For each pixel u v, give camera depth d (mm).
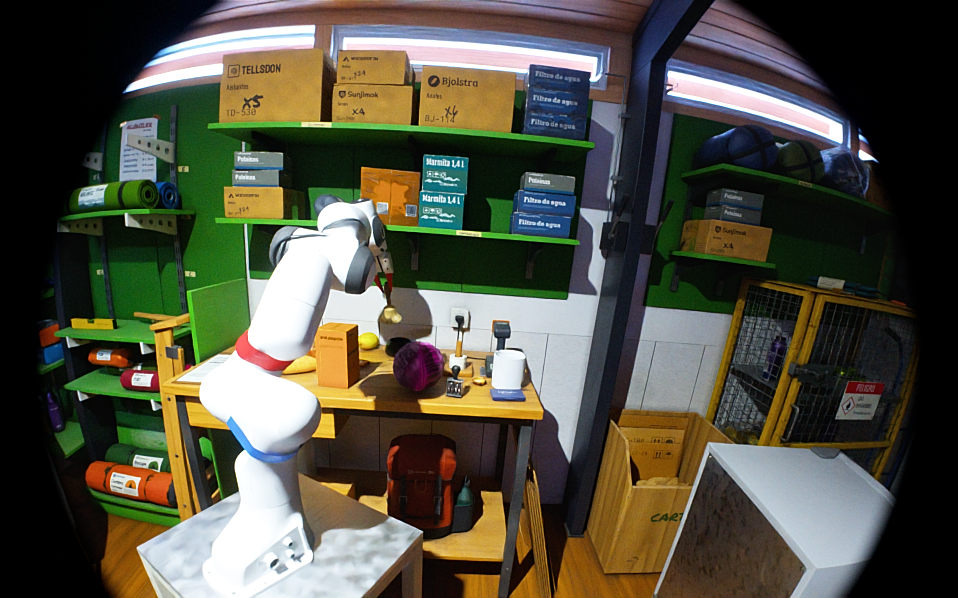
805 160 1189
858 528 676
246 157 1213
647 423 1807
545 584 1422
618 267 1463
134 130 1363
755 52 1271
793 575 641
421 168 1468
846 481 856
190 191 1462
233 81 1108
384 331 1684
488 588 1492
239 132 1208
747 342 1702
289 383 632
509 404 1181
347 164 1461
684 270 1541
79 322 1412
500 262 1594
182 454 1371
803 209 1541
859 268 1625
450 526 1474
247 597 621
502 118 1177
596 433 1640
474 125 1183
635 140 1339
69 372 1497
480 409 1151
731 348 1696
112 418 1758
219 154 1424
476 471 1918
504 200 1519
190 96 1343
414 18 1303
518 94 1397
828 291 1323
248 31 1291
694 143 1458
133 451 1663
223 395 620
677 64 1387
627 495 1445
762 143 1172
